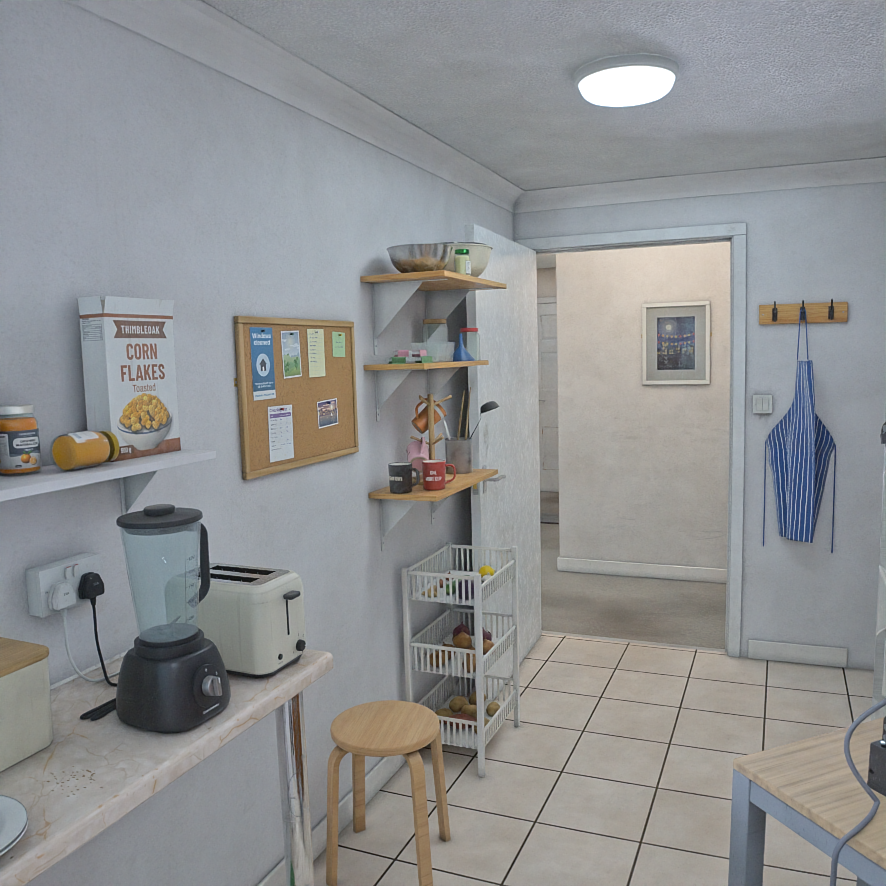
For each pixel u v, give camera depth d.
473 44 2.052
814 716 3.229
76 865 1.571
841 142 3.099
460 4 1.807
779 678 3.625
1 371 1.408
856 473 3.604
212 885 1.969
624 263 5.168
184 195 1.840
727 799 2.655
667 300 5.089
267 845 2.189
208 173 1.916
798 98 2.536
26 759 1.236
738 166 3.512
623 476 5.332
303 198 2.303
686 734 3.129
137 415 1.585
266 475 2.166
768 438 3.725
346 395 2.535
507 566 3.084
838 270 3.537
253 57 2.014
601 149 3.183
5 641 1.313
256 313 2.109
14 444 1.360
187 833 1.883
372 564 2.743
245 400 2.048
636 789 2.744
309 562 2.373
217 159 1.945
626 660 3.916
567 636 4.279
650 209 3.828
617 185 3.824
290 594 1.564
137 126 1.696
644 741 3.087
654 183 3.766
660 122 2.807
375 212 2.712
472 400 3.234
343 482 2.550
